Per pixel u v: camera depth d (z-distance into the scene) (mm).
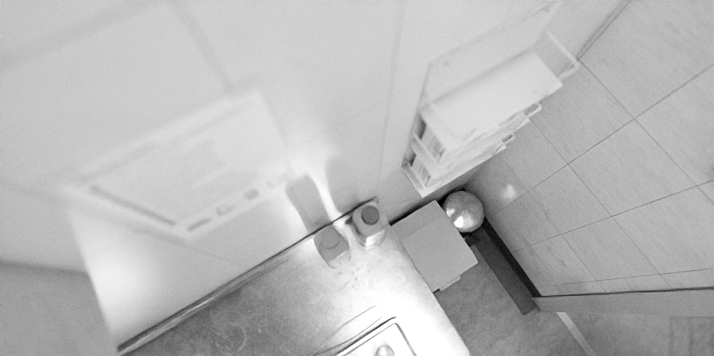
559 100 1071
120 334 859
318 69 405
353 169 755
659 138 857
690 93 750
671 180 884
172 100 328
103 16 235
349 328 1016
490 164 1610
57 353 395
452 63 571
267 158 512
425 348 1000
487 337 1841
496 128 782
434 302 1038
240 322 1020
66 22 227
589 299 1430
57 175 327
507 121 782
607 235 1177
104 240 467
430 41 484
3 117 257
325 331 1013
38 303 407
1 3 201
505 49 639
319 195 779
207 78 328
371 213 853
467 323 1862
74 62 251
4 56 224
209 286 922
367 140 661
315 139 546
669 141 839
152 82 300
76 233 421
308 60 382
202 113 361
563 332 1850
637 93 850
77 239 433
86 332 451
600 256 1260
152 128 344
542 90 678
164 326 954
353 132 598
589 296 1420
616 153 986
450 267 1512
